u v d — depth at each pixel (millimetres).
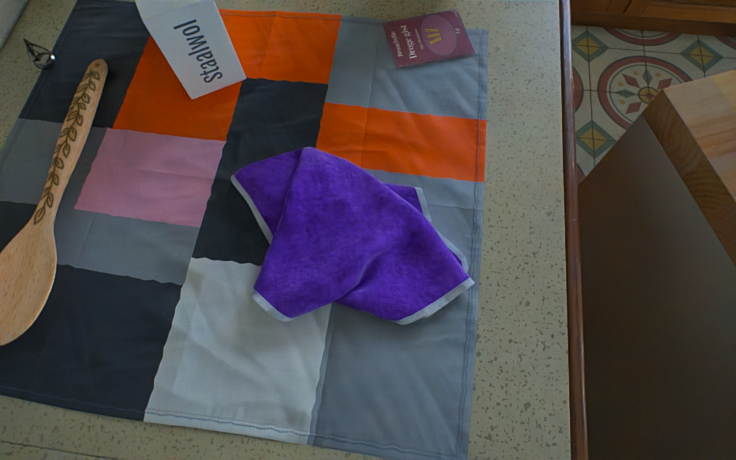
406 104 449
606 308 624
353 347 363
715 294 429
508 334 365
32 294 377
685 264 457
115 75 472
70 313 379
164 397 352
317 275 363
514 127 437
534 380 351
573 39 1639
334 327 369
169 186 422
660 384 550
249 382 355
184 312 377
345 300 365
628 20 1615
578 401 345
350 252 366
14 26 502
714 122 411
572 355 358
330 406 347
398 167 423
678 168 433
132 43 487
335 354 361
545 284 379
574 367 354
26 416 351
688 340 482
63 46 488
